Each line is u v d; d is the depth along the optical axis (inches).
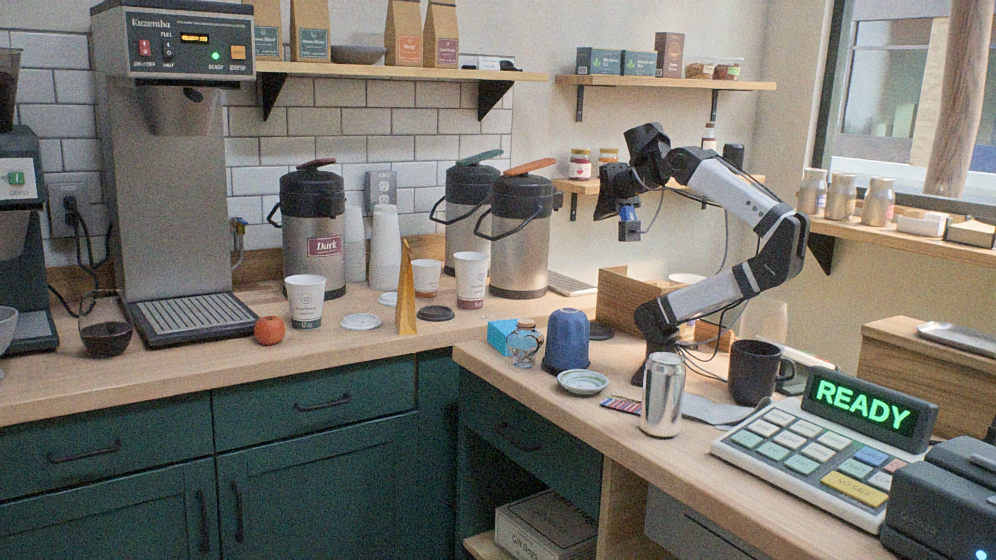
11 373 56.11
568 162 103.09
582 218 106.71
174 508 59.82
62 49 68.84
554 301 79.38
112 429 55.74
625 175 59.06
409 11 80.04
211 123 64.95
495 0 91.45
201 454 59.84
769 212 51.93
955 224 91.88
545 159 80.44
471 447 68.58
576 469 53.97
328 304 75.65
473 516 70.61
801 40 113.12
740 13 114.25
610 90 104.16
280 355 61.54
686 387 57.85
